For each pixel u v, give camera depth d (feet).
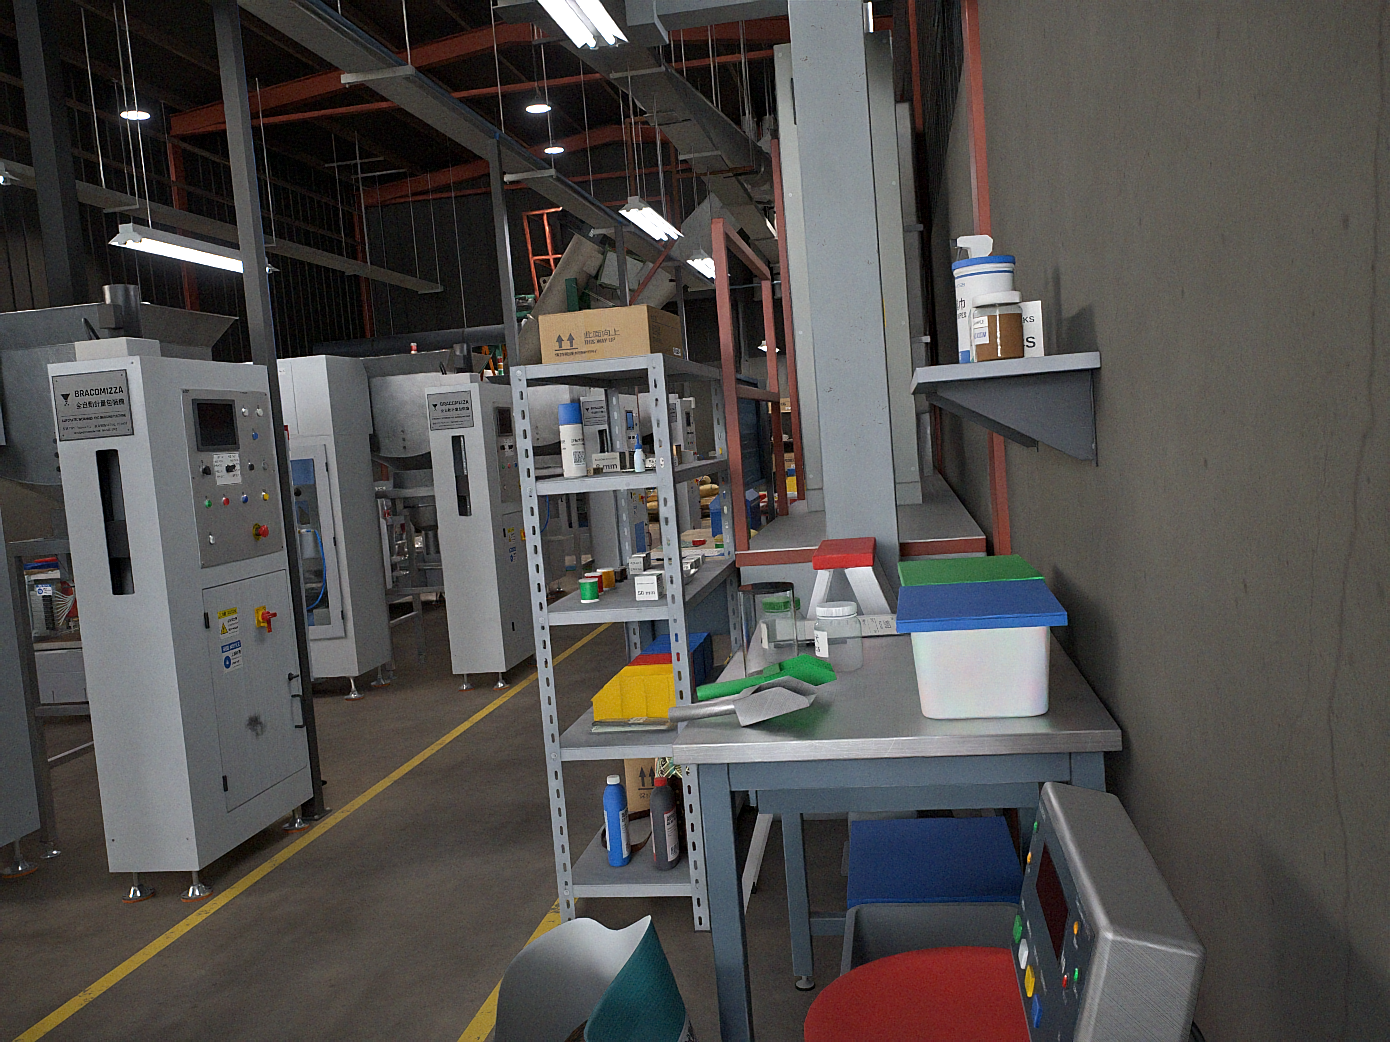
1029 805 6.903
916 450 16.873
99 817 14.863
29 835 14.346
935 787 6.985
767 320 16.666
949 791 6.973
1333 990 2.764
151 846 11.662
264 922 10.986
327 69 45.330
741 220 45.312
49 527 38.609
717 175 37.010
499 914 10.714
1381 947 2.450
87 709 13.186
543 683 10.012
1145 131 4.095
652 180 60.546
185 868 11.621
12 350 12.901
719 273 12.207
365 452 21.629
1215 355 3.395
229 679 12.325
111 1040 8.929
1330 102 2.412
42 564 36.086
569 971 5.481
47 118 29.489
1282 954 3.148
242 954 10.303
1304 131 2.569
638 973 5.185
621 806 10.461
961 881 7.329
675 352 11.007
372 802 14.533
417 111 20.682
